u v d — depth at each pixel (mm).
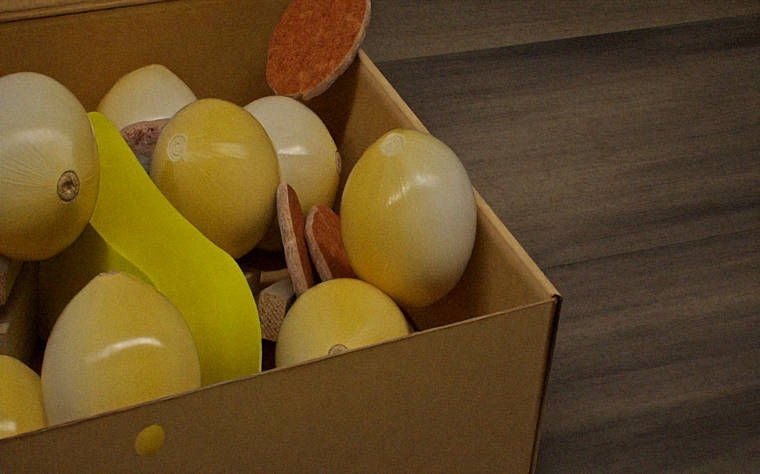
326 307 919
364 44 1297
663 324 1087
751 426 1024
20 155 857
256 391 831
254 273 1016
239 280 889
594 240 1146
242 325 881
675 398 1034
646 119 1273
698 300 1112
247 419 836
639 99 1294
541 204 1169
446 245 926
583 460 980
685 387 1043
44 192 860
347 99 1088
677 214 1184
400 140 933
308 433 860
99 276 832
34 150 859
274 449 853
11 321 918
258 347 888
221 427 830
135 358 803
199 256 895
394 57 1289
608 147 1237
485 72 1292
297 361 916
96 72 1084
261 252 1081
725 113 1296
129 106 1045
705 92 1315
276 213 1002
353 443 878
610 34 1364
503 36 1337
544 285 915
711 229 1176
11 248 876
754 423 1027
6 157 857
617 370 1046
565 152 1223
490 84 1280
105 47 1080
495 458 935
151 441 811
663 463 988
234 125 977
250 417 836
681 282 1124
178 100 1056
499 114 1249
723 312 1106
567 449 985
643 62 1337
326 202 1056
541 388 930
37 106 867
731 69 1348
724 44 1377
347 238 943
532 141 1228
